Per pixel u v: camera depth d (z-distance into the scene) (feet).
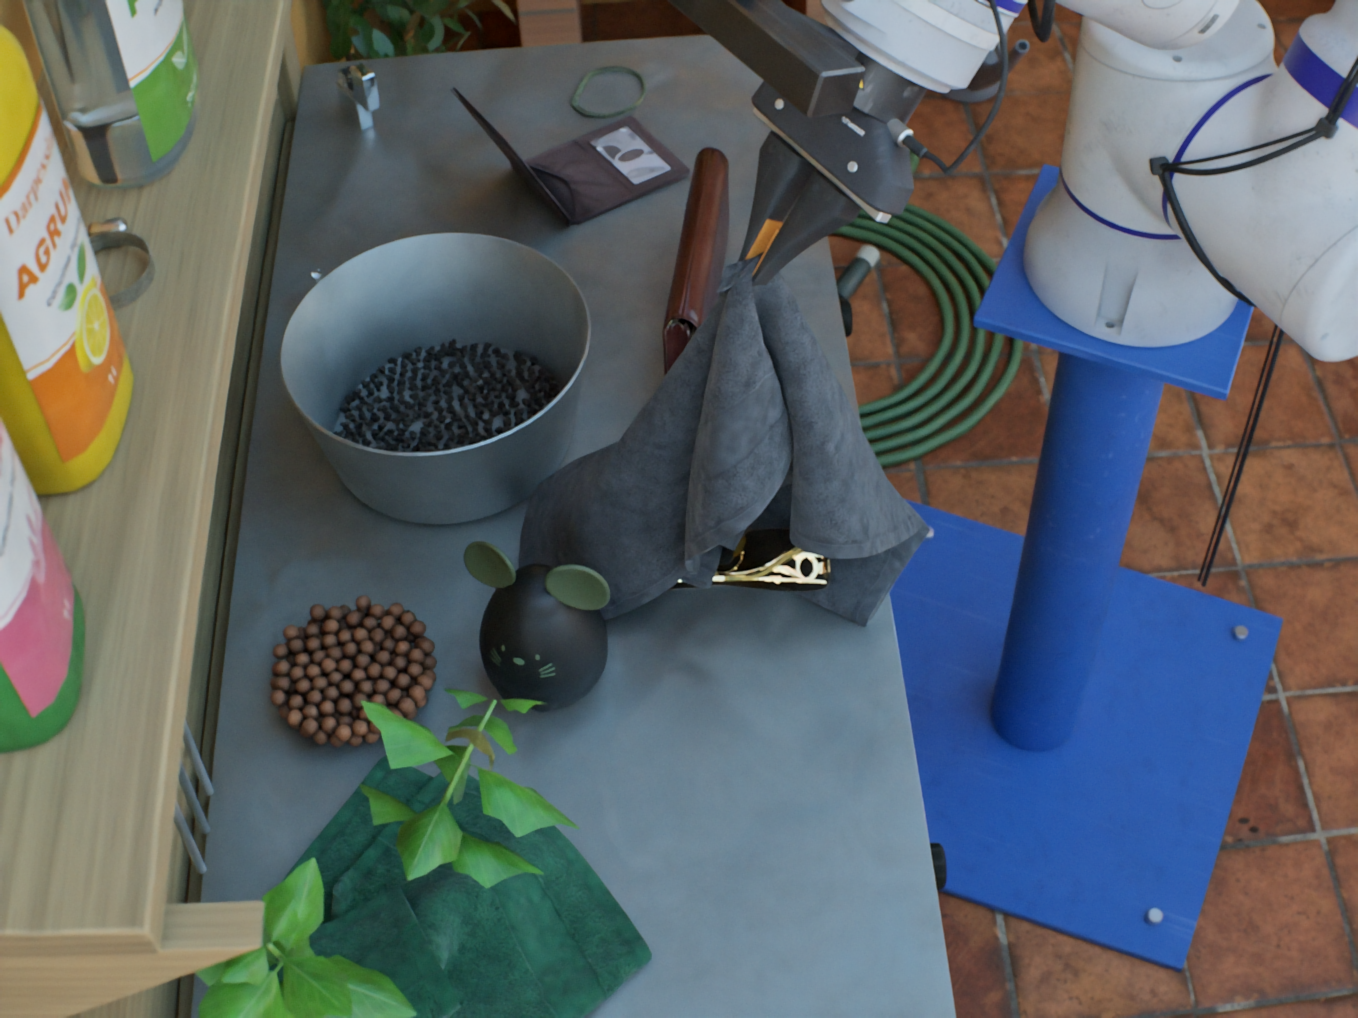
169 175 2.616
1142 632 7.246
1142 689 7.067
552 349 4.322
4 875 1.862
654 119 5.044
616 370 4.410
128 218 2.556
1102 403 5.358
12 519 1.815
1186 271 4.804
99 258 2.501
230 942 1.875
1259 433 7.983
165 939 1.877
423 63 5.258
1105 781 6.801
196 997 3.361
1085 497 5.700
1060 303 4.977
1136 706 7.017
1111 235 4.760
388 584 4.005
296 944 2.653
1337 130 3.970
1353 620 7.296
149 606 2.096
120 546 2.157
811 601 3.944
